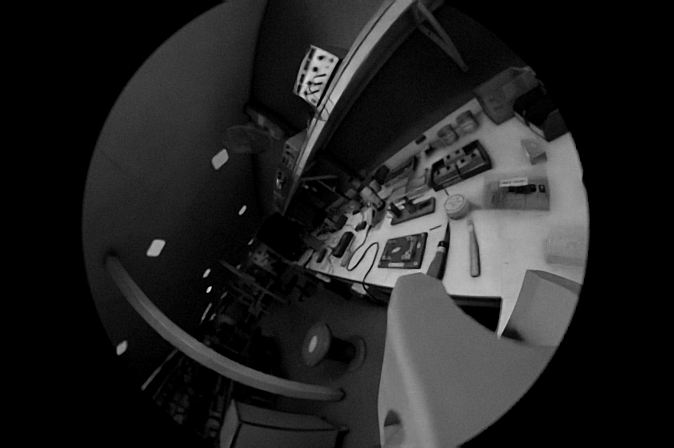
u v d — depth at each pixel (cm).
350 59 28.6
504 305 11.4
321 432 35.7
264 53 49.1
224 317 661.1
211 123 74.5
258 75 67.2
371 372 80.1
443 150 53.1
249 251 678.0
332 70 34.3
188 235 132.4
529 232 11.8
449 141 48.6
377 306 131.8
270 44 42.4
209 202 146.6
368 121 78.3
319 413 67.4
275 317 384.3
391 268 42.9
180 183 82.2
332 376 100.8
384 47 30.8
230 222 252.9
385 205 73.5
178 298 152.8
